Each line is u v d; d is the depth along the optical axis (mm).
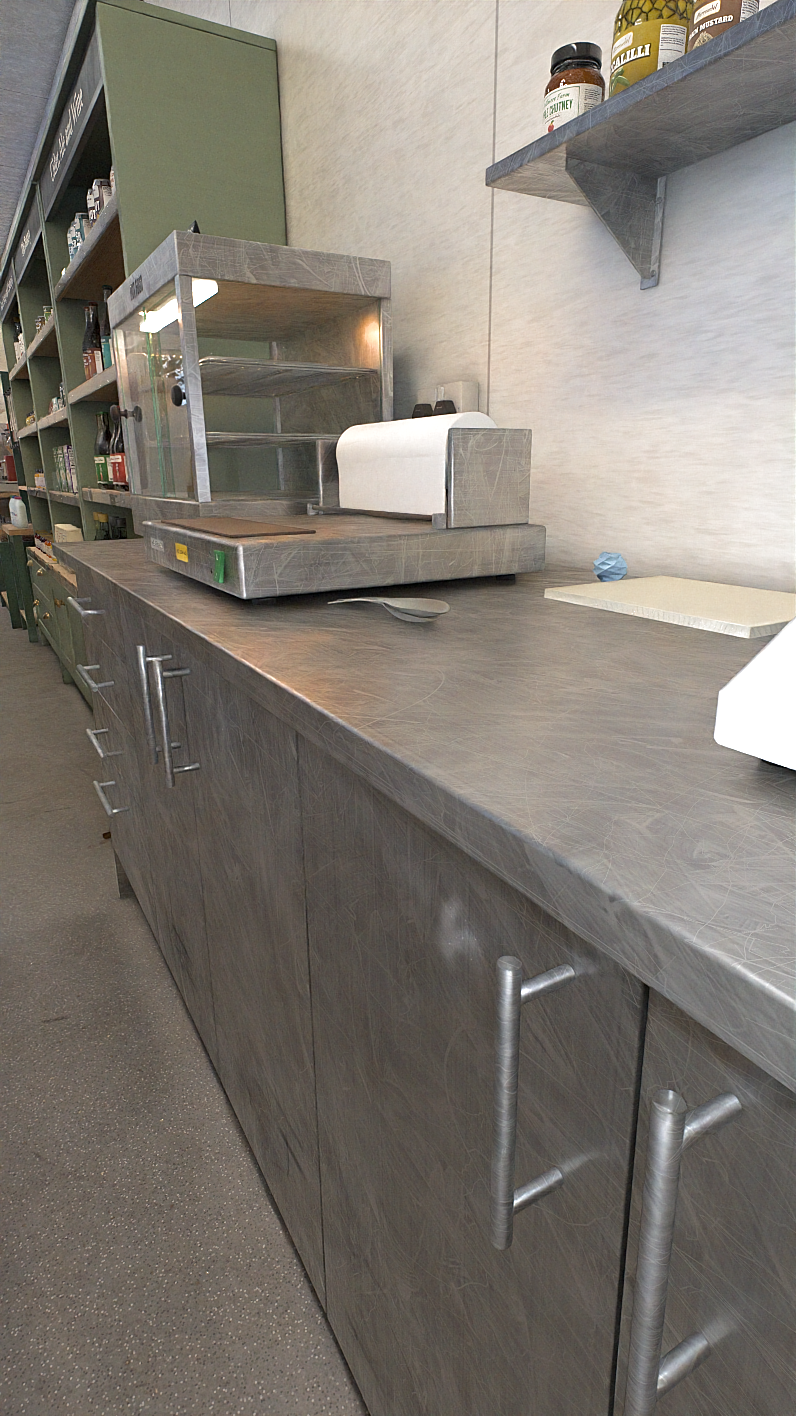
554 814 344
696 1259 333
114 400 2769
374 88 1472
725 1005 245
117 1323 1003
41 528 4694
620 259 1032
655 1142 278
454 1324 564
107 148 2311
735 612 751
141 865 1564
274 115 1817
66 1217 1142
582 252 1087
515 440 1013
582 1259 408
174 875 1263
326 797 623
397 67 1399
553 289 1146
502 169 942
